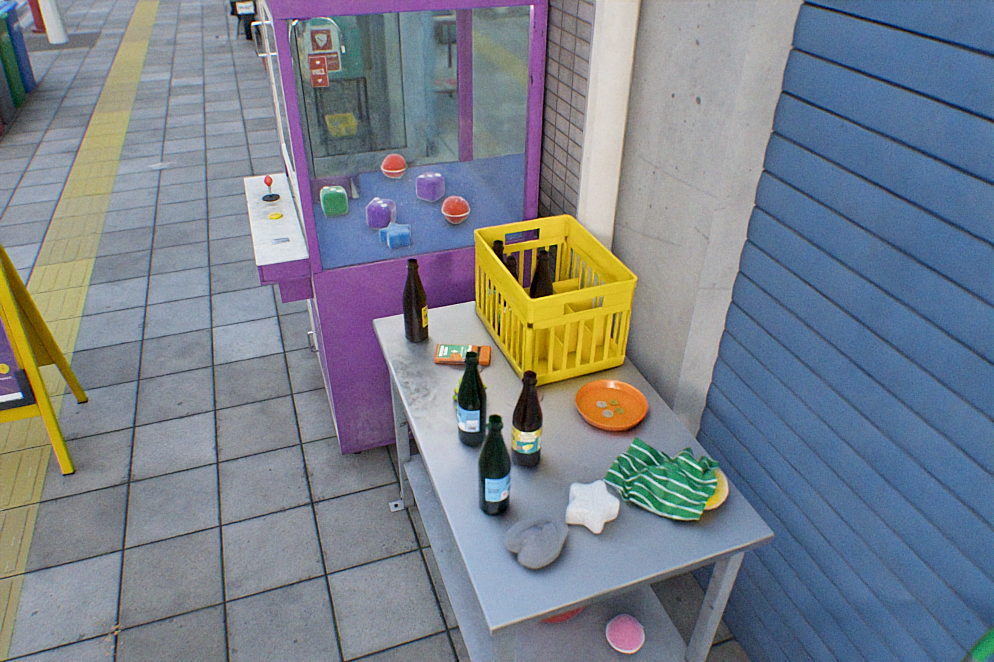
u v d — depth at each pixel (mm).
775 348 1562
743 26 1314
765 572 1756
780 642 1745
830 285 1366
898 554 1321
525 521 1316
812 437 1497
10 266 2198
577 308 1869
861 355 1324
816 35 1277
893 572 1351
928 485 1228
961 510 1171
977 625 1177
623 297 1655
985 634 1165
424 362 1786
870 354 1300
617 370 1770
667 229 1707
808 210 1386
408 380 1725
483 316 1909
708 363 1793
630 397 1678
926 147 1110
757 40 1314
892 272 1218
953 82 1042
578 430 1587
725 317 1718
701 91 1475
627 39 1605
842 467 1426
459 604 1797
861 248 1275
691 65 1491
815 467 1505
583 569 1280
